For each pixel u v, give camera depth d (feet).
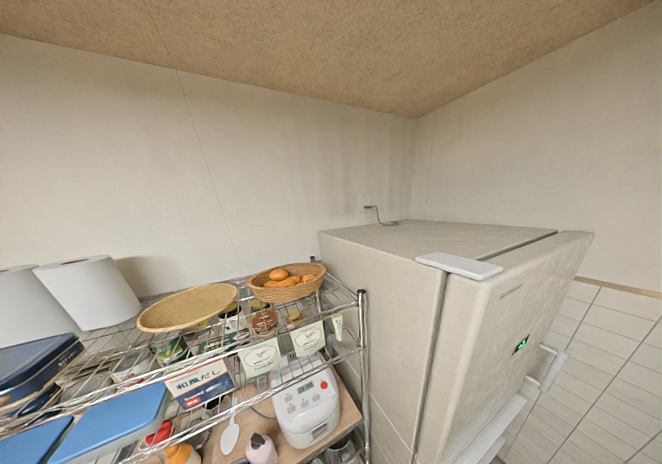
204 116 1.758
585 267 1.786
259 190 2.173
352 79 1.857
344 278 2.130
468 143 2.381
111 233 1.705
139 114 1.566
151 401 1.281
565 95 1.643
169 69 1.568
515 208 2.133
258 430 2.258
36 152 1.387
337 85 1.938
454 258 1.048
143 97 1.548
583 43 1.505
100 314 1.395
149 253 1.877
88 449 1.043
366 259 1.607
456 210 2.723
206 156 1.854
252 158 2.043
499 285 0.846
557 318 2.051
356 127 2.491
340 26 1.285
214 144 1.855
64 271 1.239
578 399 2.065
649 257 1.484
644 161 1.405
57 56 1.308
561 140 1.724
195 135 1.769
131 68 1.474
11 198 1.398
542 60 1.706
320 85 1.921
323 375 2.344
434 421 1.340
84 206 1.579
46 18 1.118
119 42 1.303
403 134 2.881
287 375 2.378
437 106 2.532
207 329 2.055
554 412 2.288
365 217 3.028
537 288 1.199
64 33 1.216
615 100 1.446
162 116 1.632
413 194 3.315
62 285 1.252
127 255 1.803
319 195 2.540
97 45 1.316
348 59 1.591
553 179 1.826
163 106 1.616
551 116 1.740
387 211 3.213
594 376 1.913
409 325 1.319
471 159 2.395
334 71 1.727
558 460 2.377
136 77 1.499
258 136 2.007
